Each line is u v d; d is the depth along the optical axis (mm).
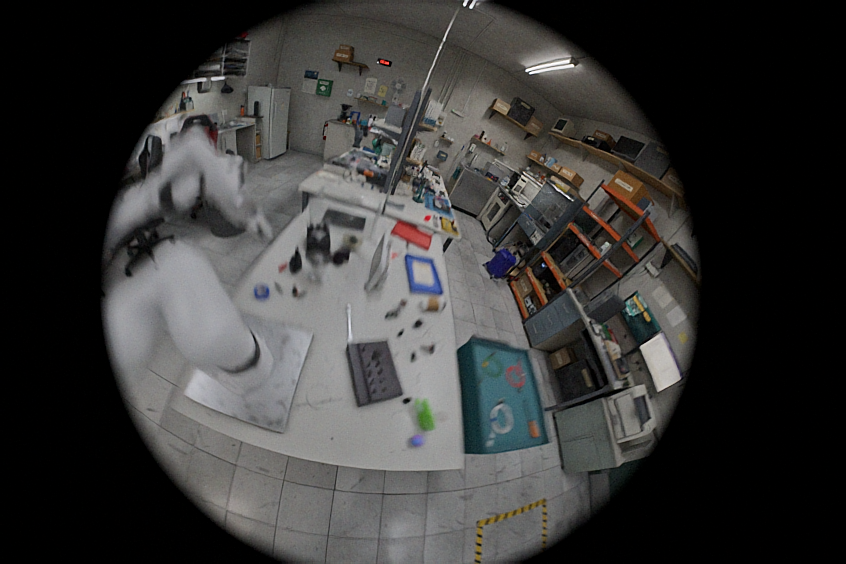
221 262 1459
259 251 1691
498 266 2632
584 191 2226
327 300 723
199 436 690
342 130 3040
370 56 2326
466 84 2603
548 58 1222
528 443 598
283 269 741
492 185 3566
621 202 1442
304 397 491
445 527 780
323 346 608
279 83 2562
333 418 482
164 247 1271
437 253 1190
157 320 187
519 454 1229
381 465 437
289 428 424
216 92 1504
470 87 2634
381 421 518
